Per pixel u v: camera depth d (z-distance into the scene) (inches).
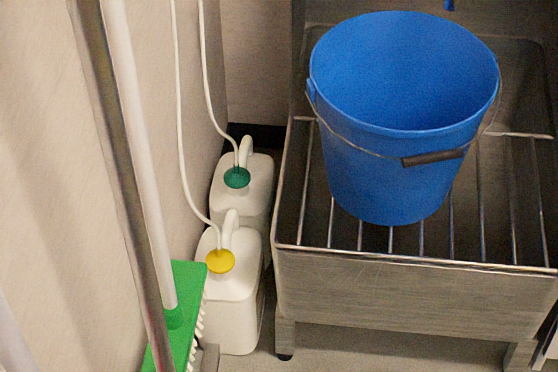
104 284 41.64
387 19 52.53
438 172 49.25
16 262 30.04
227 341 63.87
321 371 64.75
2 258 28.76
